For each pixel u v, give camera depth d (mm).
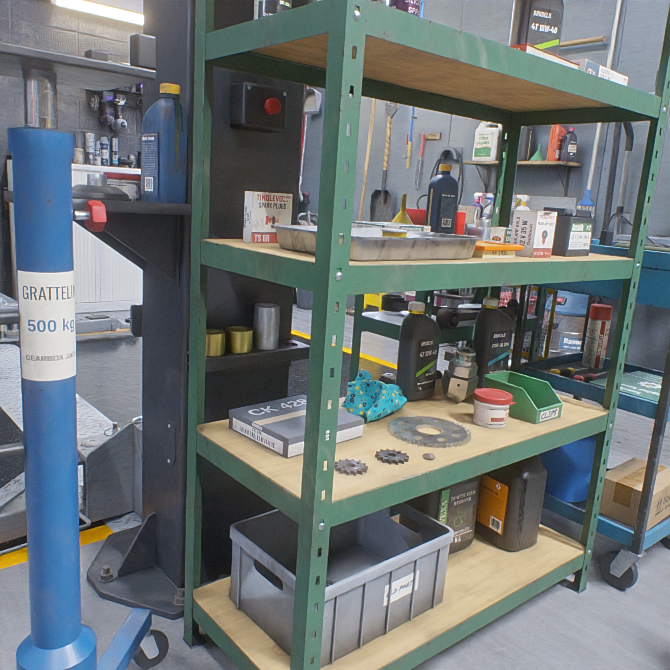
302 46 1146
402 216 1904
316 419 984
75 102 4932
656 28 3581
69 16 4780
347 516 1066
